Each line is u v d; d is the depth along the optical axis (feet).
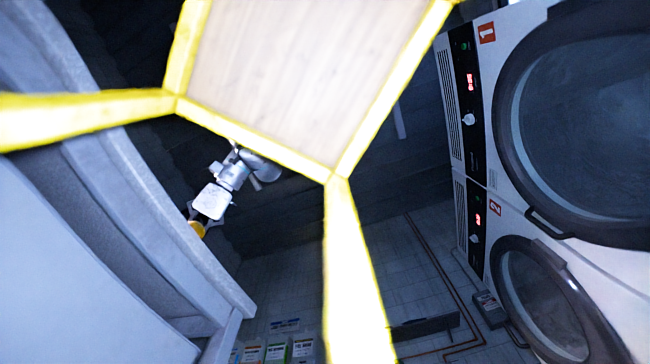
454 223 8.785
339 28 0.922
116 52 7.542
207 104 1.082
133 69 7.896
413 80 8.087
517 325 3.041
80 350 0.801
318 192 10.251
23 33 0.841
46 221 0.835
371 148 9.231
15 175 0.769
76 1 6.390
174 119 8.736
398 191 10.345
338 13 0.893
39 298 0.737
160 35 7.226
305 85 1.039
